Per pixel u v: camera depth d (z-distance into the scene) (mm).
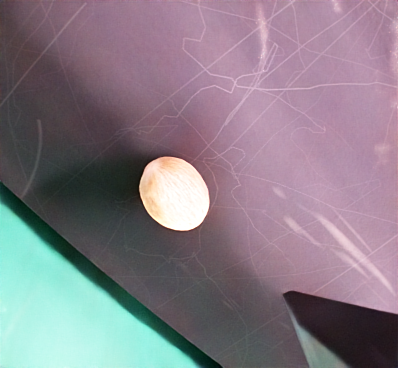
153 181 138
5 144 147
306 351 56
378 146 153
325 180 160
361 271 187
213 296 191
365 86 141
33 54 131
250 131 149
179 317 198
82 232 169
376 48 133
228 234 172
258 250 178
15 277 155
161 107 143
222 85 139
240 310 197
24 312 150
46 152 150
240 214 167
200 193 143
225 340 209
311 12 127
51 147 149
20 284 156
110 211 164
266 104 143
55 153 150
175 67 136
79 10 124
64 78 136
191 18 127
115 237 171
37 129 145
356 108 145
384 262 185
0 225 162
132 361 186
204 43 132
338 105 144
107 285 201
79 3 123
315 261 182
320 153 154
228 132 148
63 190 159
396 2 125
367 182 162
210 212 166
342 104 144
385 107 145
